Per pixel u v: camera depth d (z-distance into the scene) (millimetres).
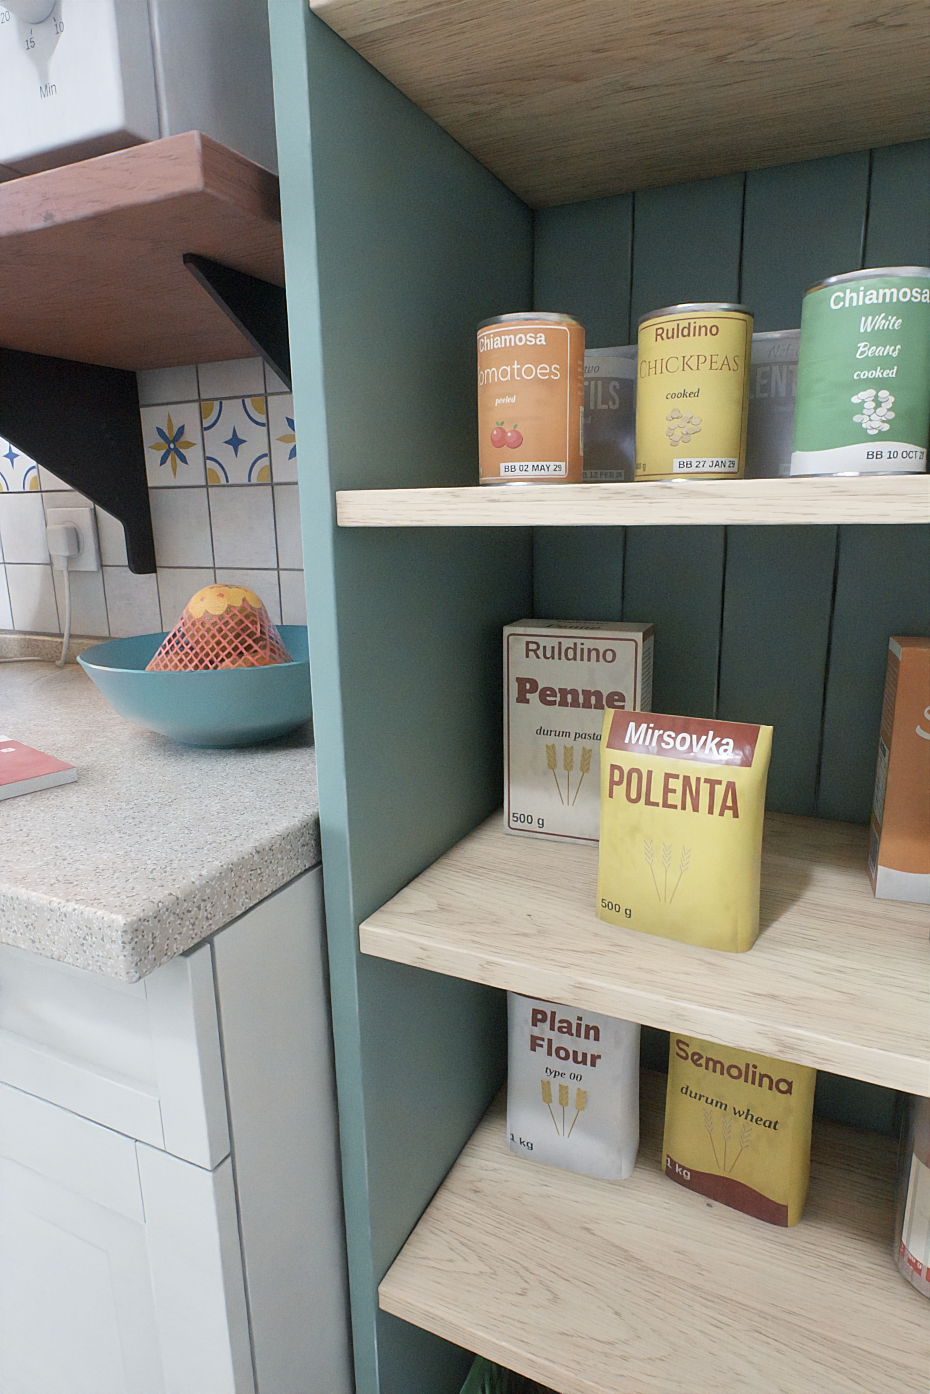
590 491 431
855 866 648
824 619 712
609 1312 617
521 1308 621
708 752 512
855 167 632
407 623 597
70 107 468
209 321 735
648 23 457
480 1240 679
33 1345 645
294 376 488
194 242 520
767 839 702
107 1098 527
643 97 540
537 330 513
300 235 466
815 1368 574
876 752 717
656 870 533
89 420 934
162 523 1024
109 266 568
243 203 464
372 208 512
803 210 653
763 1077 665
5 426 844
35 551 1136
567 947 535
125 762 684
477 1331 604
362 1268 635
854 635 704
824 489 383
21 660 1149
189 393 963
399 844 614
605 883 560
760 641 739
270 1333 565
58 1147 565
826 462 458
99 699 919
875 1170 744
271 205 485
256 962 517
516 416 526
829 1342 592
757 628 737
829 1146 773
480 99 539
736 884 513
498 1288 637
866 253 641
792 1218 684
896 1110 779
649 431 528
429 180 573
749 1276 644
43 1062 550
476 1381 771
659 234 702
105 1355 600
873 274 427
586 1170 743
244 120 540
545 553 809
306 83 446
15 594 1174
